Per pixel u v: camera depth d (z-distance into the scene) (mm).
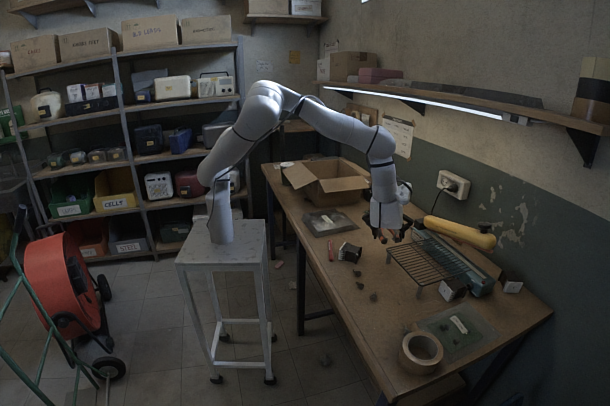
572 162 613
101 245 2165
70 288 1188
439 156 1193
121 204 2064
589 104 431
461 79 980
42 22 1605
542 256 740
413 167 1395
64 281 1181
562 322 661
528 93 714
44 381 1201
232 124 2105
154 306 1866
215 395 1293
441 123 1144
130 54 1621
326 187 1299
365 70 1263
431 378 565
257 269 991
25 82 1752
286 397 1296
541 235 741
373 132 652
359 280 907
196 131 2399
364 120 1734
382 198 763
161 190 2184
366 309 788
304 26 2237
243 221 1247
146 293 1984
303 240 1140
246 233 1154
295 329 1723
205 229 1183
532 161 747
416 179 1384
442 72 1072
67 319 1163
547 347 707
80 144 2130
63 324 1138
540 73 656
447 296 788
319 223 1202
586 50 502
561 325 664
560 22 547
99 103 1722
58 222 1461
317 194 1377
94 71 1921
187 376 1385
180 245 2389
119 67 1974
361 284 861
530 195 771
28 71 1429
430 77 1151
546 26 592
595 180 551
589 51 495
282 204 1466
